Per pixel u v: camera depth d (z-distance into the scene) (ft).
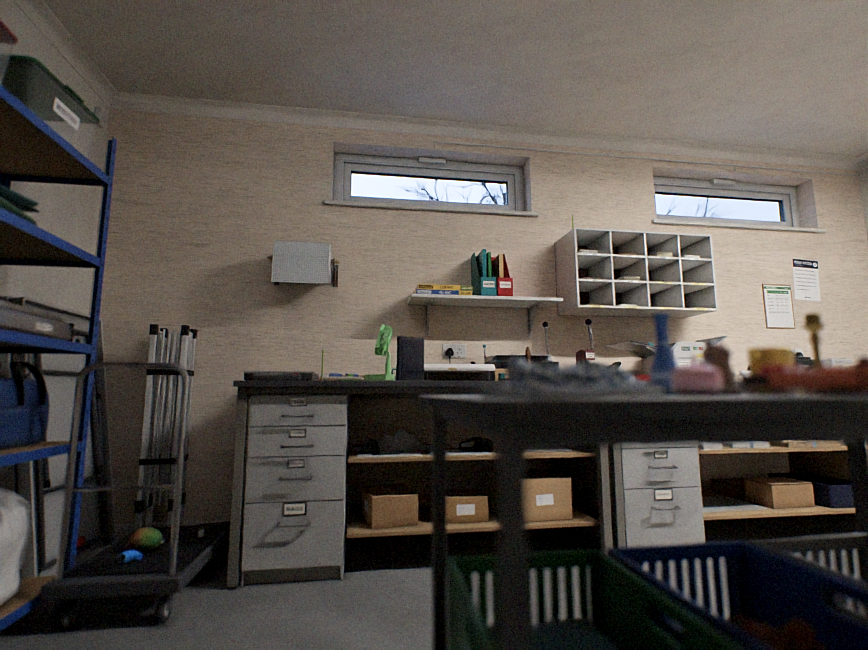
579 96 9.199
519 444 1.829
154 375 8.127
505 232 10.088
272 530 6.588
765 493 8.357
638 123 10.129
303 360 9.069
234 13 7.166
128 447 8.391
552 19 7.300
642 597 2.976
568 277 9.473
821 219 11.411
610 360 10.050
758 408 1.882
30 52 7.013
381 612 5.715
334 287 9.357
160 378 8.021
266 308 9.098
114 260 8.793
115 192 8.966
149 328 8.722
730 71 8.495
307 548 6.625
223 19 7.280
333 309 9.294
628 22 7.363
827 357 10.893
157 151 9.195
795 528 9.180
